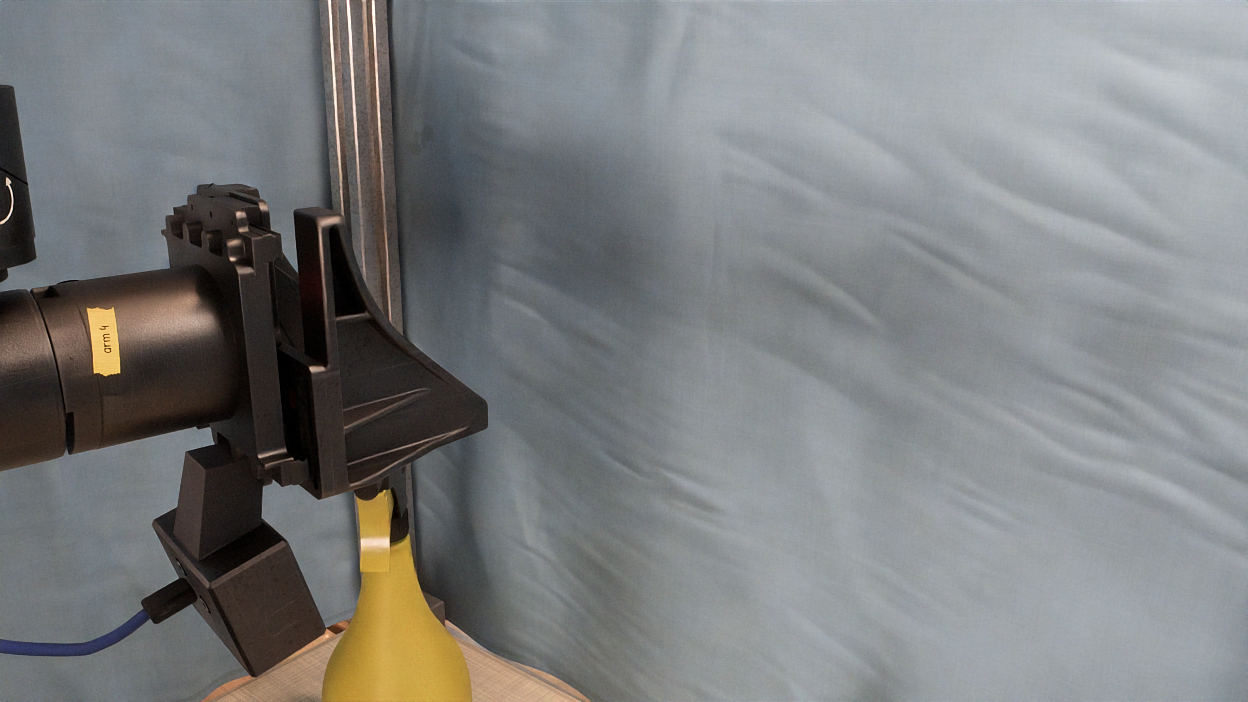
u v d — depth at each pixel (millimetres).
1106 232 534
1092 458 565
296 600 375
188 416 343
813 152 640
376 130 855
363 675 725
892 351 636
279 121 837
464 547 950
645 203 721
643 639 821
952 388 611
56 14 682
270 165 836
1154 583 558
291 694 886
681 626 795
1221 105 486
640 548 800
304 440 357
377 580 727
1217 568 537
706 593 776
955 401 612
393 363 382
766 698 772
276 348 360
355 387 372
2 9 647
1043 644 608
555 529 870
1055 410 573
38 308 312
